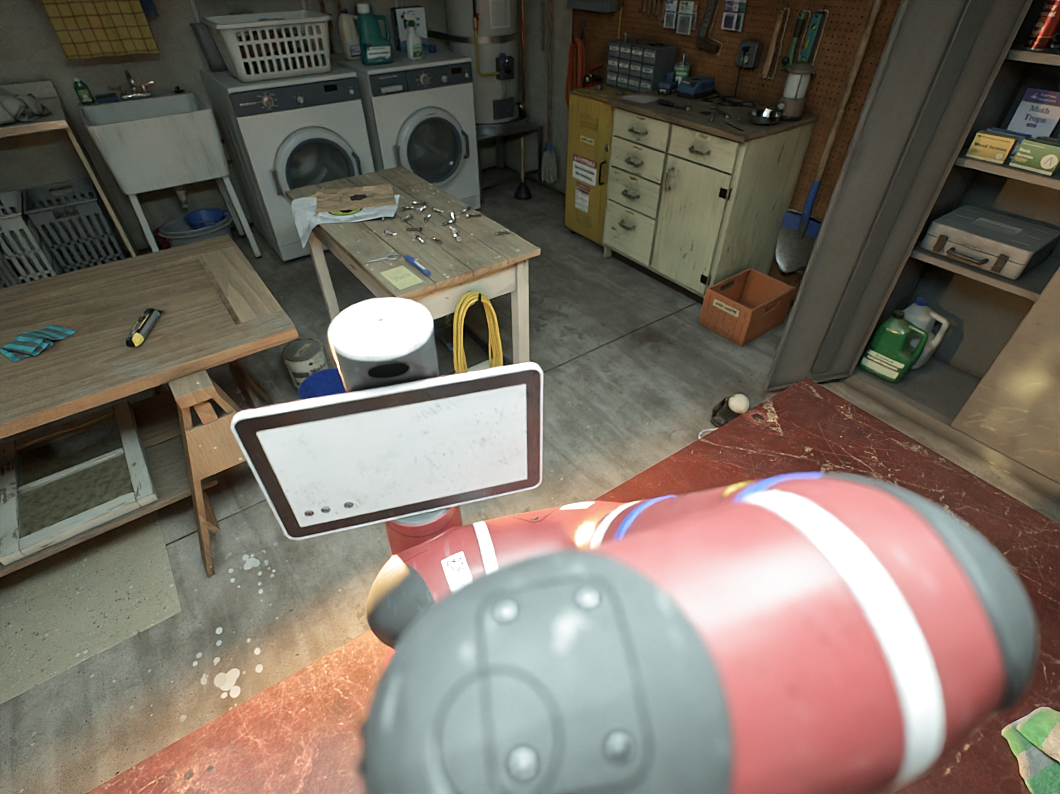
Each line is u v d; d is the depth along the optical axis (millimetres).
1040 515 1025
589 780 133
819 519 186
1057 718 736
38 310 1588
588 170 3260
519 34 3946
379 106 3195
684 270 2860
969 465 2070
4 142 2910
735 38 2686
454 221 1856
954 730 163
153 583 1715
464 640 156
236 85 2777
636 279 3192
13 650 1556
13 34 2727
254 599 1672
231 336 1460
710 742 141
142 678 1496
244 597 1677
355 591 1690
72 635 1588
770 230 2814
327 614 1634
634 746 137
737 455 1147
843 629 159
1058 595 902
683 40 2916
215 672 1507
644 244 3024
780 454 1149
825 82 2435
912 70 1578
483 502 1951
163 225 3193
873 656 157
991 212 2066
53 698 1458
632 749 137
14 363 1391
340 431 456
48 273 3001
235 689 1472
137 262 1794
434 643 160
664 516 370
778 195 2682
